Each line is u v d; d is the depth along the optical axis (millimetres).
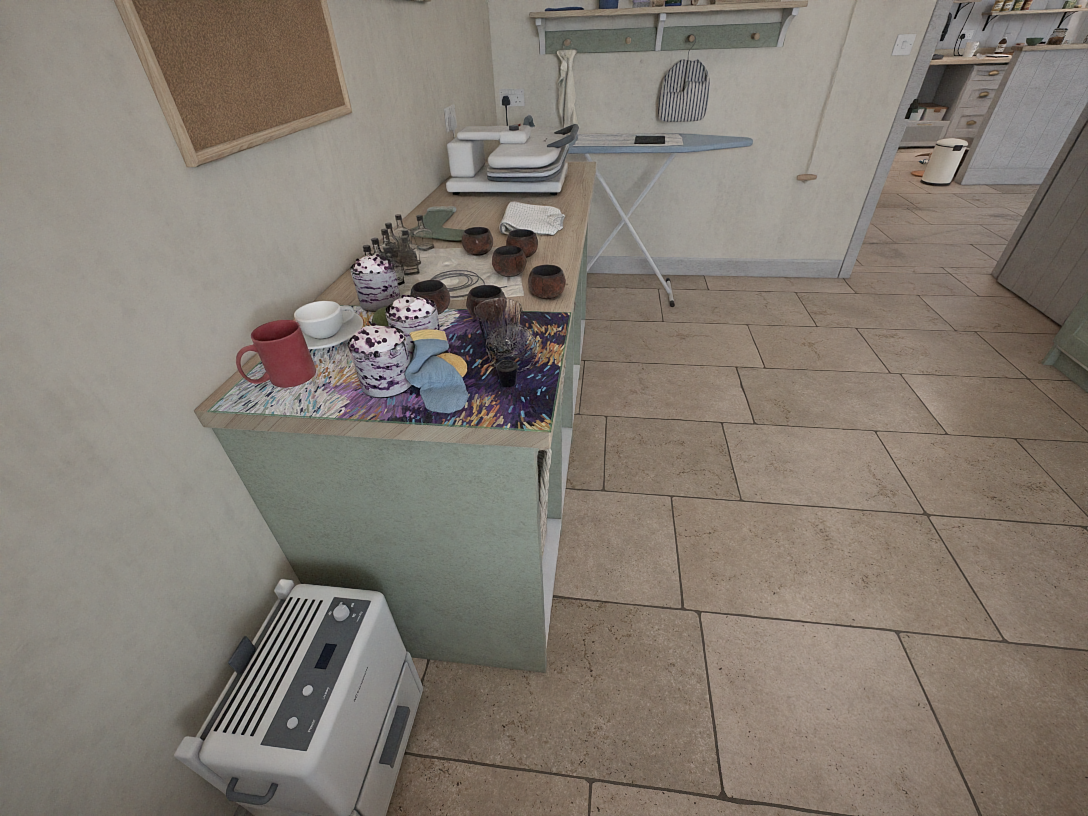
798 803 1117
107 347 716
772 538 1679
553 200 1817
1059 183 2764
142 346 770
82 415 687
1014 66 4327
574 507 1810
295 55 1078
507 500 933
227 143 899
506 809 1123
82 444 689
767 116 2803
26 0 600
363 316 1127
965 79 5757
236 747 793
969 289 3104
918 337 2672
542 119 2949
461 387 882
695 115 2750
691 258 3335
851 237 3140
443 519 992
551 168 1705
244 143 935
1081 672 1319
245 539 1020
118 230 723
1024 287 2952
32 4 606
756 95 2750
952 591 1510
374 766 1005
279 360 874
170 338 819
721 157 2955
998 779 1143
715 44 2619
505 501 935
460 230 1538
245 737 804
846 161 2890
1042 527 1684
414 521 1008
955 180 4975
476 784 1161
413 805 1134
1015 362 2459
